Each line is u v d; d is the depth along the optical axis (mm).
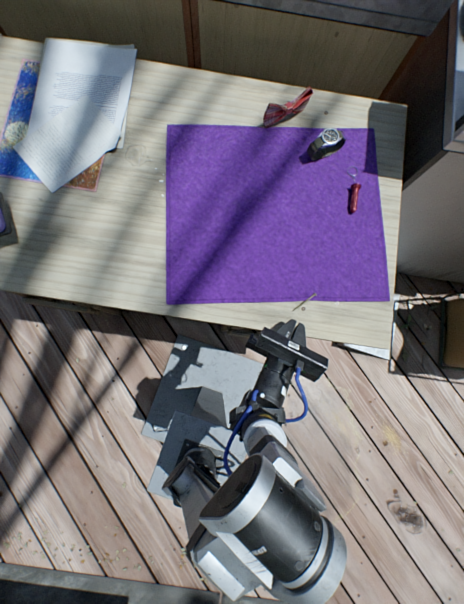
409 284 1488
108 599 1240
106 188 673
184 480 432
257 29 718
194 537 279
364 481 1350
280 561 216
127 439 1333
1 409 1330
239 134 700
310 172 693
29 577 1239
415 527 1331
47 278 639
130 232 661
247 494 219
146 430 1329
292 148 701
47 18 767
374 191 694
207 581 1267
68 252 649
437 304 1469
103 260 649
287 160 695
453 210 855
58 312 1400
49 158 675
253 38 740
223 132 699
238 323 642
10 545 1256
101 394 1356
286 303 652
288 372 529
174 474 470
